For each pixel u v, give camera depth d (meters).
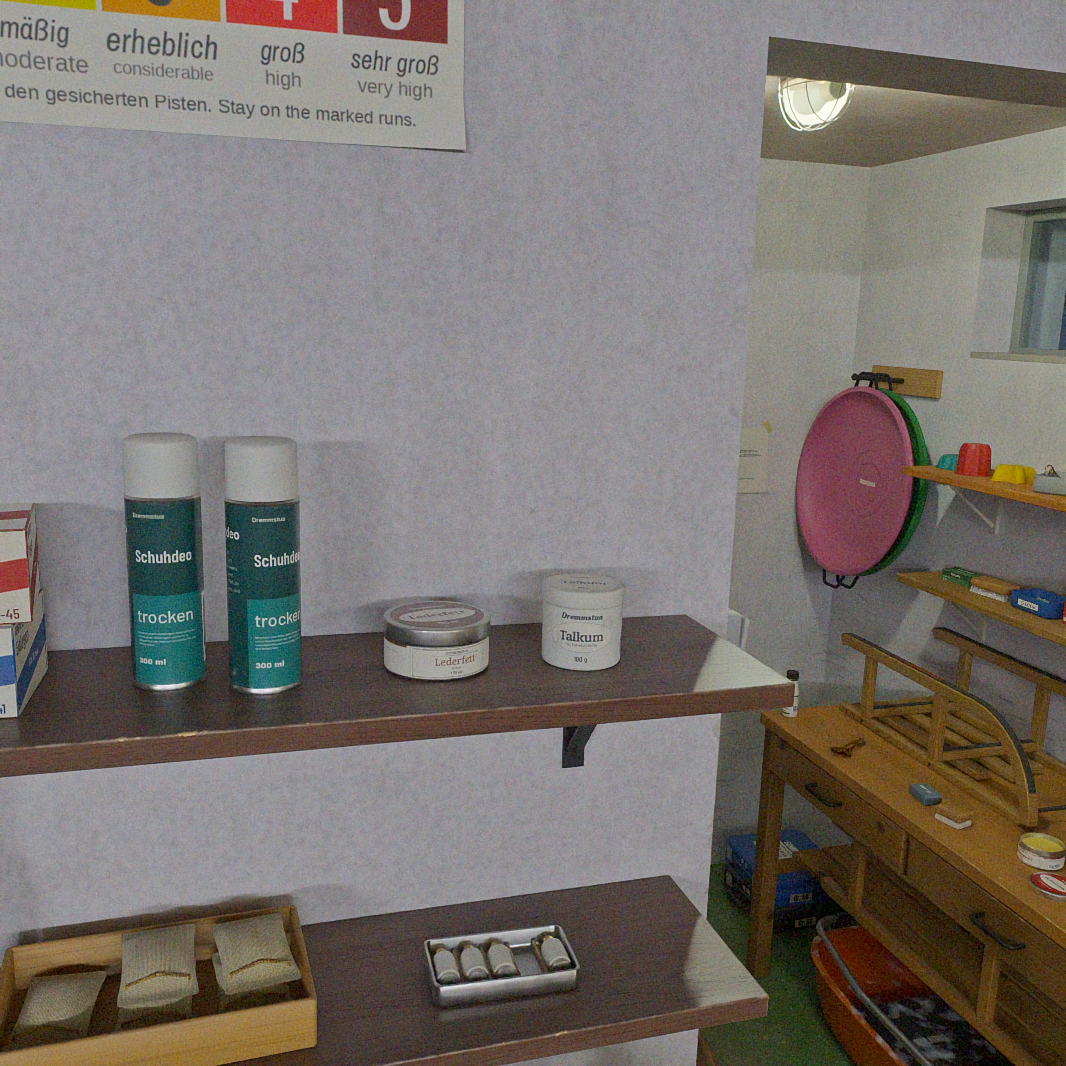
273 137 0.890
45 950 0.924
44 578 0.908
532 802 1.094
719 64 0.993
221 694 0.827
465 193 0.947
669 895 1.118
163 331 0.896
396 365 0.960
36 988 0.883
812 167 3.244
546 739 1.084
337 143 0.907
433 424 0.982
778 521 3.463
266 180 0.896
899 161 3.168
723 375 1.059
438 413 0.981
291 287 0.920
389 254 0.938
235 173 0.888
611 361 1.021
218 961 0.937
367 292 0.940
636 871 1.149
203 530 0.939
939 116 2.489
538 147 0.958
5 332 0.861
